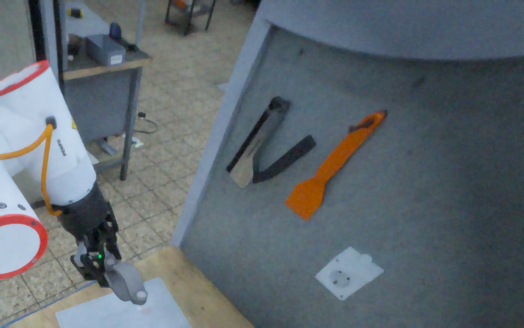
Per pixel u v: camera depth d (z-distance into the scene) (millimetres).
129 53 1771
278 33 559
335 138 544
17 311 1762
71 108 1808
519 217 470
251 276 848
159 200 2413
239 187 755
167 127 3027
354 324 657
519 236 476
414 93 476
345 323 673
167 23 4678
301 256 695
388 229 539
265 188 697
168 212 2347
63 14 1400
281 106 576
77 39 1739
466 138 465
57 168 360
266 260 783
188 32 4571
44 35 1404
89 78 1690
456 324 544
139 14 3242
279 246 733
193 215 925
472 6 435
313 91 544
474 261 501
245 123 667
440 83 465
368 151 519
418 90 474
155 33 4437
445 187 485
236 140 704
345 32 489
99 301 848
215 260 941
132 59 1729
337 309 675
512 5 426
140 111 3150
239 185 715
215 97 3518
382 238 551
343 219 586
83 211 408
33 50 1450
